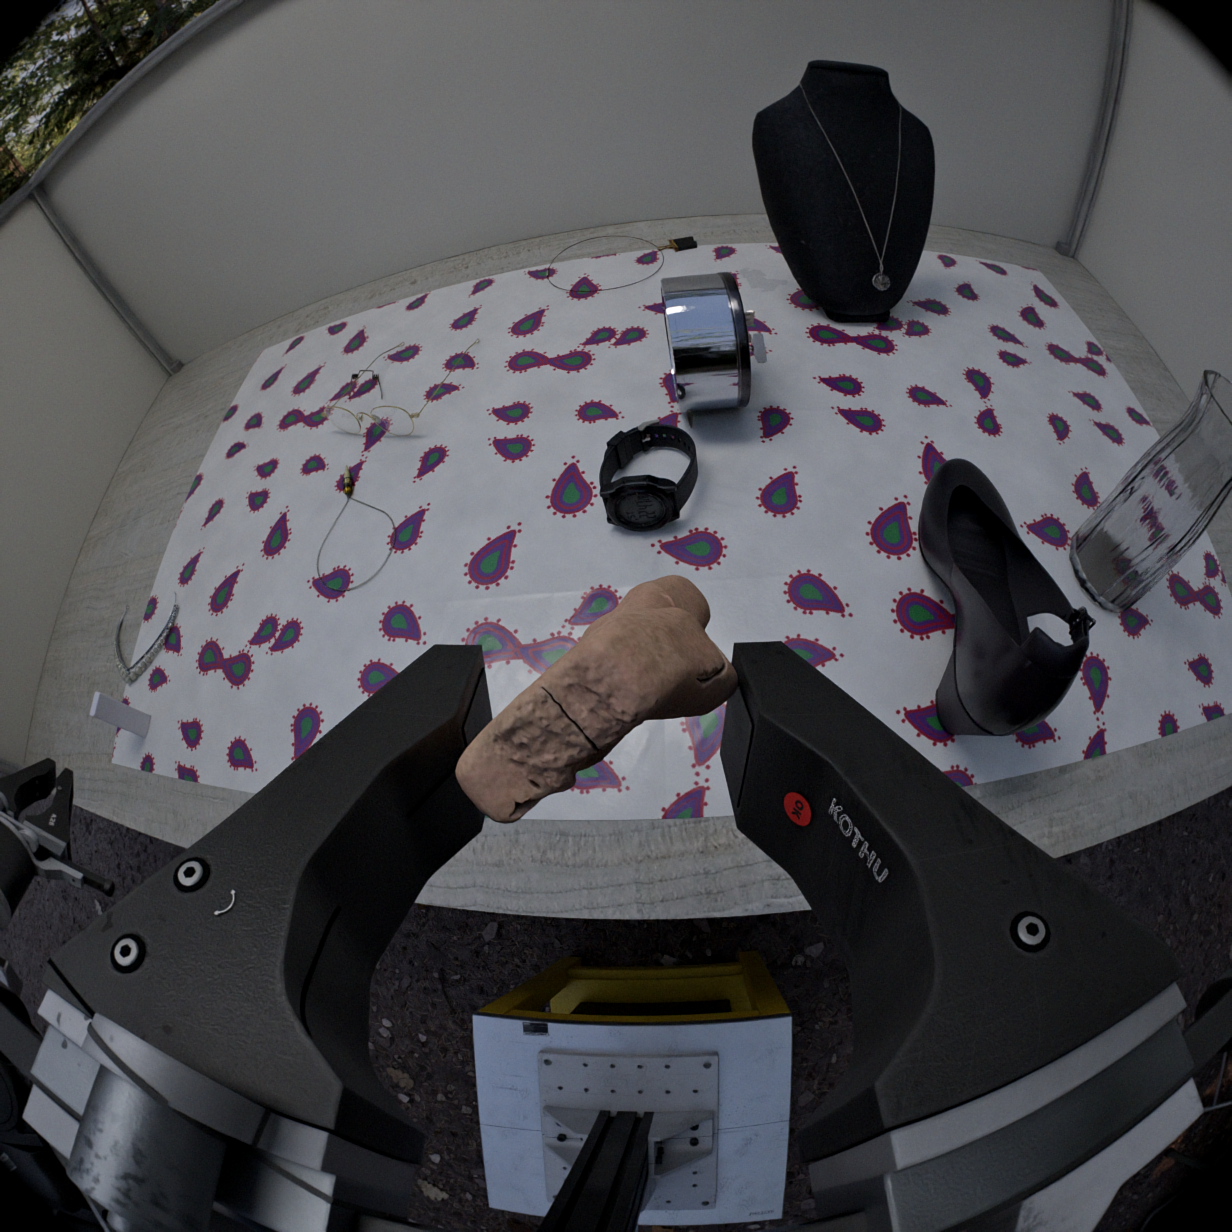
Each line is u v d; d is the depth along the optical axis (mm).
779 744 74
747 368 367
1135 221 346
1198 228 235
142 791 385
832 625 352
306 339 649
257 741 386
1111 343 430
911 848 52
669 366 481
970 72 322
